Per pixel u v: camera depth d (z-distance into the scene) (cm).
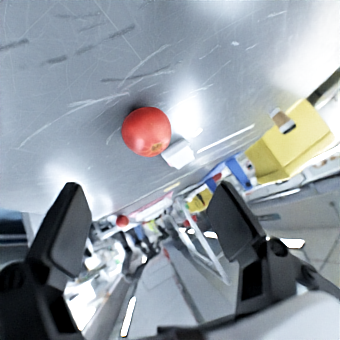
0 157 10.6
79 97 11.3
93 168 22.5
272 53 18.8
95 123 15.0
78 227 6.0
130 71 11.9
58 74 8.7
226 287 273.7
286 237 310.7
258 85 26.5
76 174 21.1
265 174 156.1
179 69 14.5
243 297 5.3
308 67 29.8
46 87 8.9
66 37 7.0
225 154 80.0
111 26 7.9
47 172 16.8
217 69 17.2
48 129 12.0
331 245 189.8
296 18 13.4
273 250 5.3
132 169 31.2
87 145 17.2
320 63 31.0
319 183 446.7
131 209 73.6
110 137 18.5
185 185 102.5
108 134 17.8
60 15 5.7
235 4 9.8
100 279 383.0
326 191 226.7
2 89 6.8
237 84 22.6
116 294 416.7
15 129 9.7
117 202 47.9
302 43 19.2
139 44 10.1
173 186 78.4
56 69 8.3
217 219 8.5
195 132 31.5
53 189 20.7
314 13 13.2
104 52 9.2
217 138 44.3
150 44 10.5
